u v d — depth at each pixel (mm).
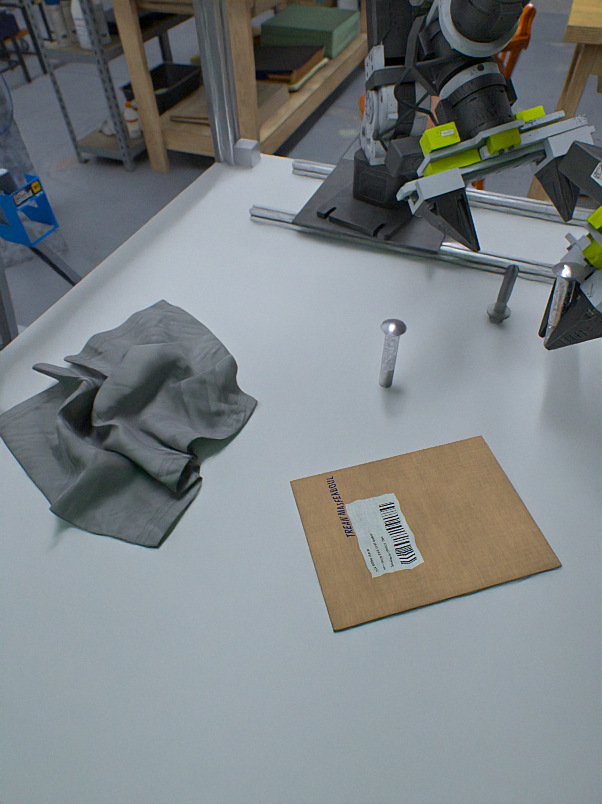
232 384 590
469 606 441
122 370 566
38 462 544
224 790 363
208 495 518
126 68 3823
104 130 2793
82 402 547
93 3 2326
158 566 471
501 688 400
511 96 512
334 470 529
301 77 2904
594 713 388
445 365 628
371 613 435
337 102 3301
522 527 483
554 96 3283
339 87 3472
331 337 666
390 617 437
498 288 723
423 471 526
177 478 499
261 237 822
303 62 2859
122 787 366
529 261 729
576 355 634
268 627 434
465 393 598
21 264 2208
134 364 573
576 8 1479
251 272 761
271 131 2529
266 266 770
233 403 589
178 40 4245
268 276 754
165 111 2939
